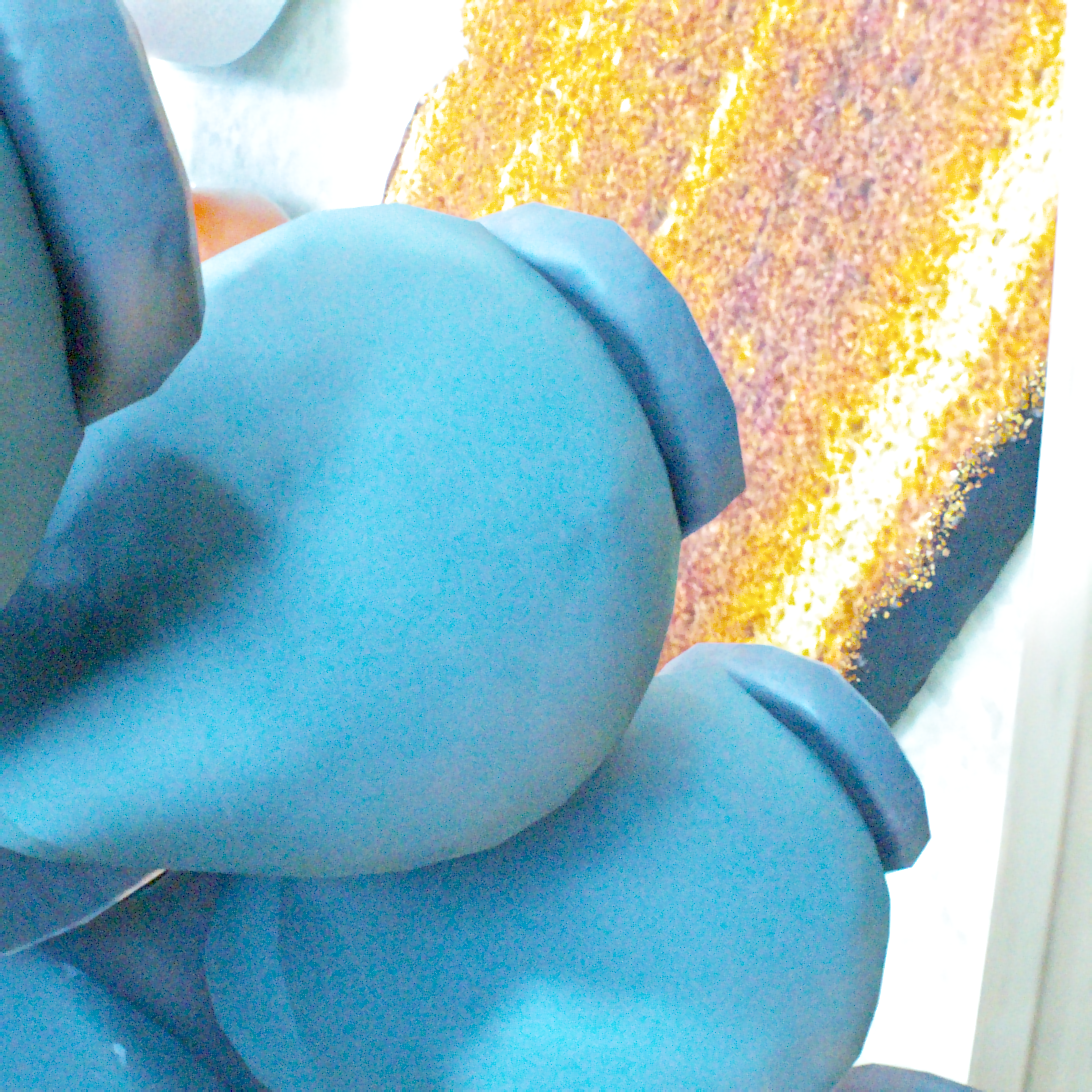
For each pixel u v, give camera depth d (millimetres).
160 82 283
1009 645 158
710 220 166
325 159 243
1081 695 60
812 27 153
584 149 180
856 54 149
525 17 186
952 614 157
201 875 53
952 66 141
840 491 156
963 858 164
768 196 159
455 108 197
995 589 158
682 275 170
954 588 154
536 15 184
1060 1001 62
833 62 152
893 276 149
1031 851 62
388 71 228
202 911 53
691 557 173
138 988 55
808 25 153
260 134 257
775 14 157
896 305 149
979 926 163
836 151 153
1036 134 135
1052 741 61
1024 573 155
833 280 155
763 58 158
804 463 160
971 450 144
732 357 165
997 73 137
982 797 162
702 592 172
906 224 147
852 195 151
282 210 243
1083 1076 62
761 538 165
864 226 151
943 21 141
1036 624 61
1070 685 60
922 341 147
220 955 53
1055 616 61
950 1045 167
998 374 141
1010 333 140
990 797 161
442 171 201
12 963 56
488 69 191
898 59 146
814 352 157
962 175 142
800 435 159
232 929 52
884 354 150
